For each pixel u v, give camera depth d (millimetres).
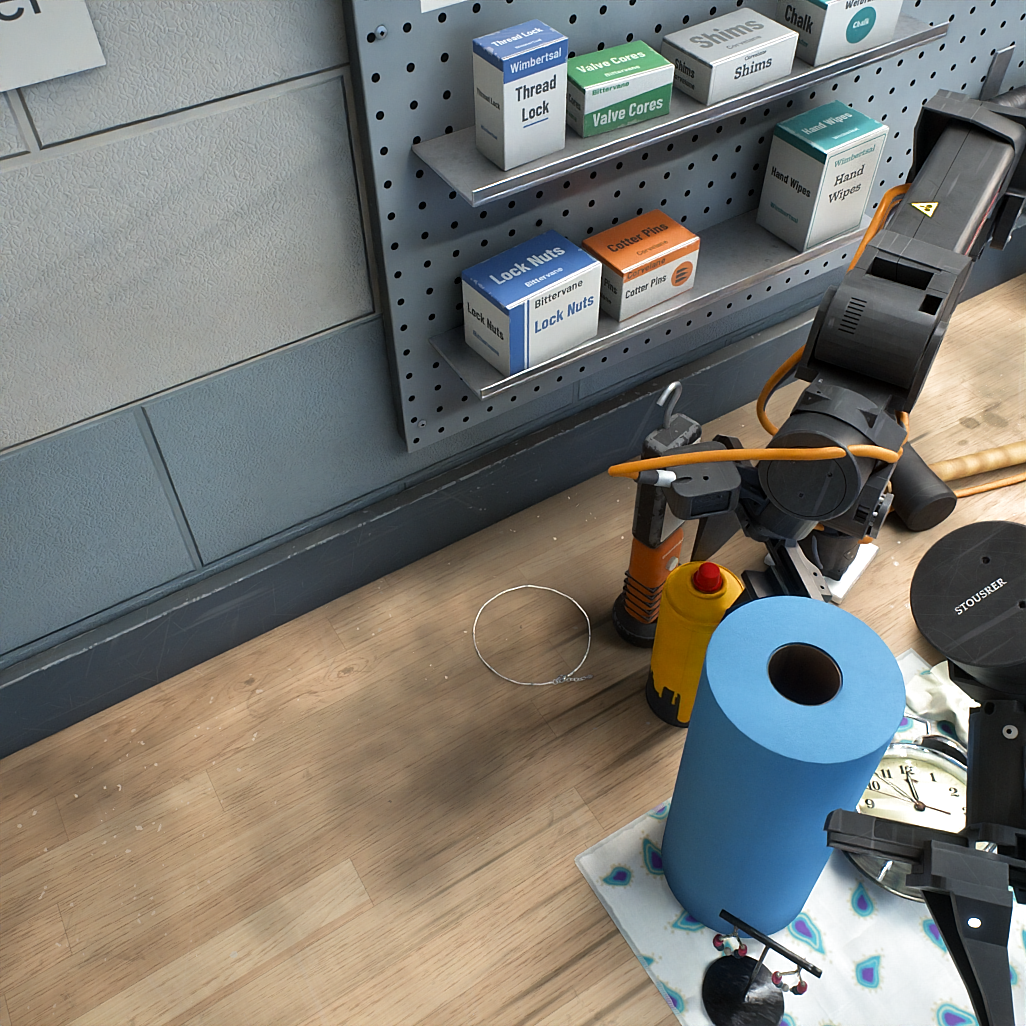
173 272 701
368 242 771
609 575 1014
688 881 760
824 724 589
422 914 798
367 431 901
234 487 860
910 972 765
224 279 725
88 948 789
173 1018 754
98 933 796
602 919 793
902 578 1005
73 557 817
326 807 858
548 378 945
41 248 643
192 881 820
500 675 938
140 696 934
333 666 950
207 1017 754
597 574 1016
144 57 602
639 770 875
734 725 591
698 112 710
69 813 861
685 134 837
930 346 629
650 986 761
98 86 599
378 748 893
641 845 830
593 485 1096
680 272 843
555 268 774
